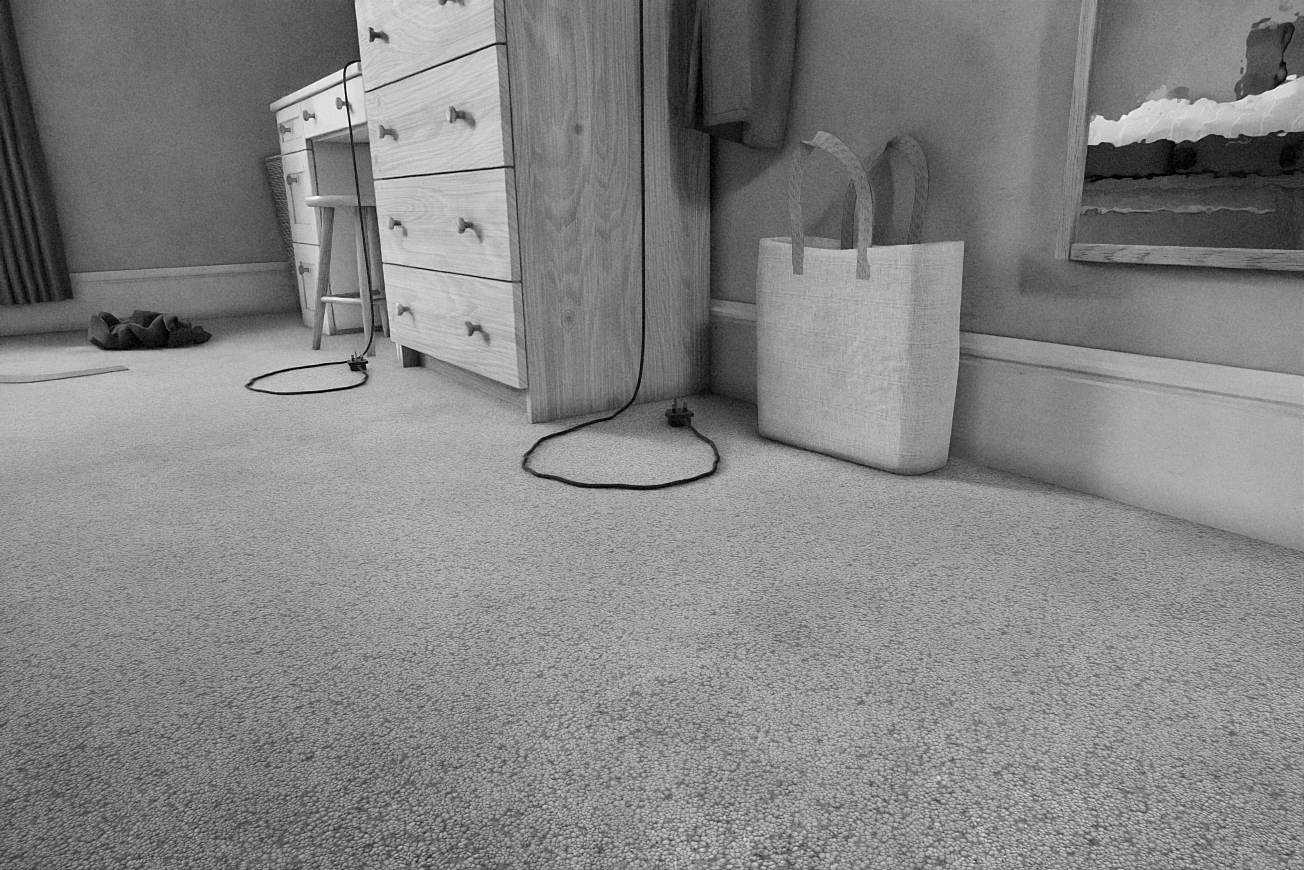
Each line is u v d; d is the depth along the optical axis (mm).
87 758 667
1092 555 998
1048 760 641
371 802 611
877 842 563
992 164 1259
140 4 3004
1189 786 610
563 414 1678
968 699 720
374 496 1253
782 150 1608
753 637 829
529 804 606
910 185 1384
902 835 569
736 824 582
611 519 1143
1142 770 627
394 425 1654
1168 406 1092
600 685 752
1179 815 582
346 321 2823
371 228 2582
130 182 3099
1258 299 1008
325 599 928
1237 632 818
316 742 681
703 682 754
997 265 1281
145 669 795
